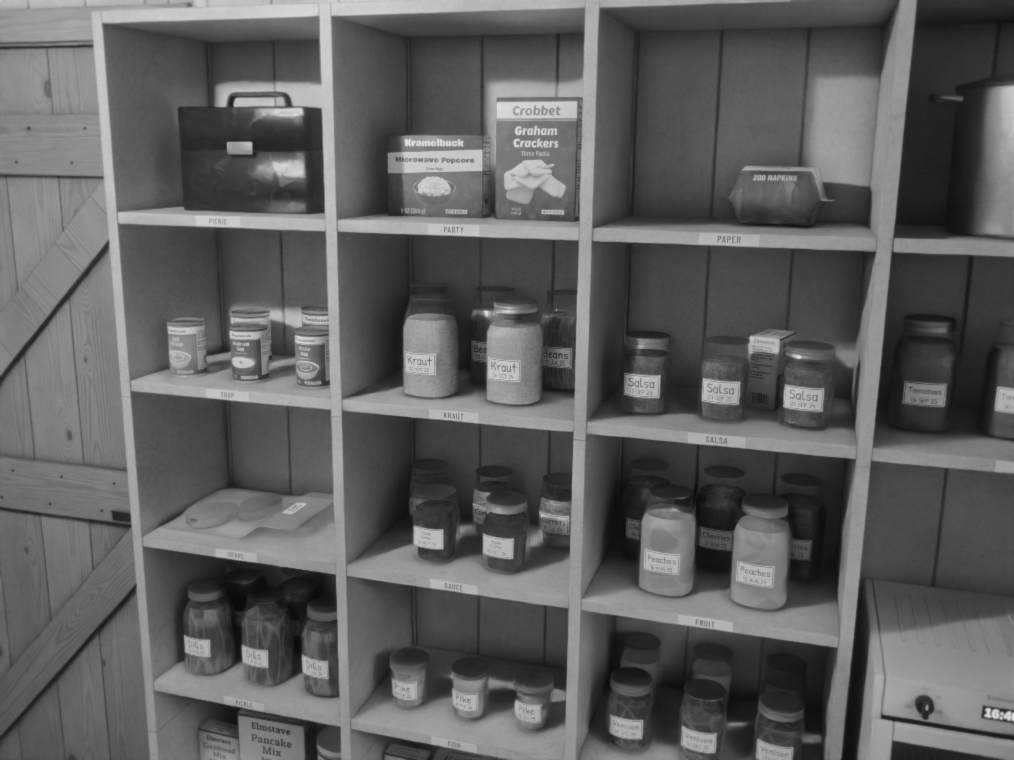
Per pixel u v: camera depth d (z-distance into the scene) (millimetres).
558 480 1805
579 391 1531
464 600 2018
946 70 1557
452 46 1781
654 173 1724
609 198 1579
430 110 1819
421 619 2058
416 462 1897
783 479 1682
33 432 2281
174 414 1915
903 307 1650
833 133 1625
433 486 1763
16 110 2107
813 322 1698
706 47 1654
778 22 1538
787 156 1653
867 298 1471
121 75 1695
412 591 2050
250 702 1855
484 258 1848
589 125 1439
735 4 1357
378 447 1823
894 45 1332
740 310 1730
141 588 1872
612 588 1649
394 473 1906
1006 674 1389
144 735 2380
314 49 1860
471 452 1942
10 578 2399
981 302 1613
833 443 1439
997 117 1333
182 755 2031
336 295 1619
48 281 2156
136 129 1744
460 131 1811
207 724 2091
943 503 1700
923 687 1367
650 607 1582
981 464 1381
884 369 1680
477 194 1645
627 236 1460
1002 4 1331
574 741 1666
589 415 1559
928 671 1395
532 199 1610
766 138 1657
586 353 1514
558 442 1883
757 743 1634
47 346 2217
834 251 1664
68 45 2028
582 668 1667
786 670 1737
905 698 1378
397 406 1632
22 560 2376
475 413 1592
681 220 1654
